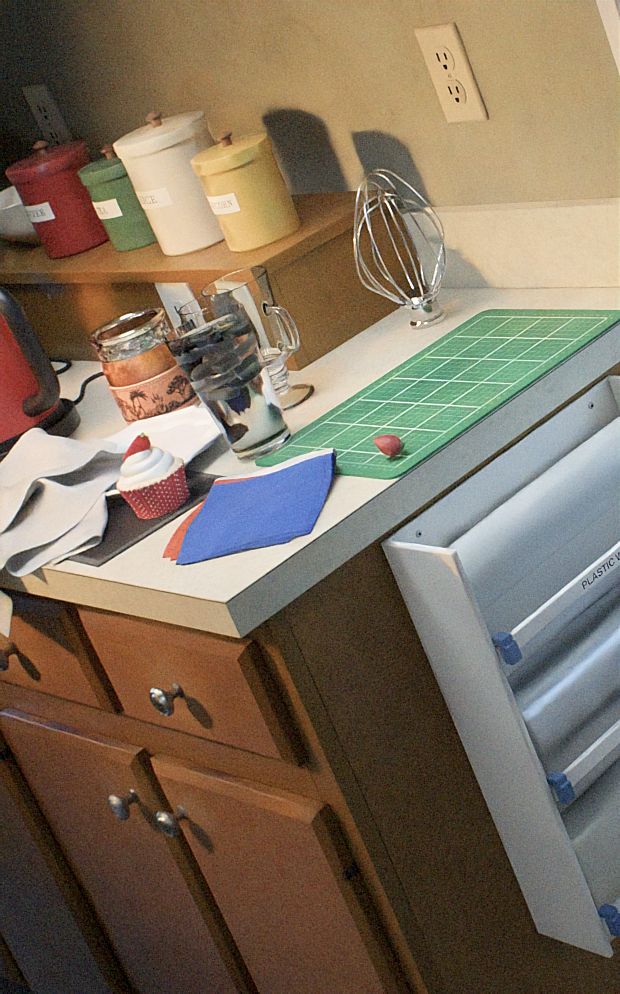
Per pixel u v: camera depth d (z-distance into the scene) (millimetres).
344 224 2202
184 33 2423
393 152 2258
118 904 2247
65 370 2494
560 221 2084
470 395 1904
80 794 2152
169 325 2315
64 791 2181
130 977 2410
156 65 2501
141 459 1865
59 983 2546
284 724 1744
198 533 1772
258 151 2159
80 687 1996
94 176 2349
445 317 2176
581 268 2100
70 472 2011
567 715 1853
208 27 2382
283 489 1802
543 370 1901
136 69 2537
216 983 2158
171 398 2145
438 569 1726
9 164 2896
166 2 2415
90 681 1974
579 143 2035
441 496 1826
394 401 1962
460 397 1908
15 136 2841
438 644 1793
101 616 1886
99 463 2012
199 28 2396
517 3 1993
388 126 2240
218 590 1665
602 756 1849
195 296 2240
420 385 1981
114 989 2419
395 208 2260
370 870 1797
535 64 2020
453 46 2085
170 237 2274
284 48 2299
